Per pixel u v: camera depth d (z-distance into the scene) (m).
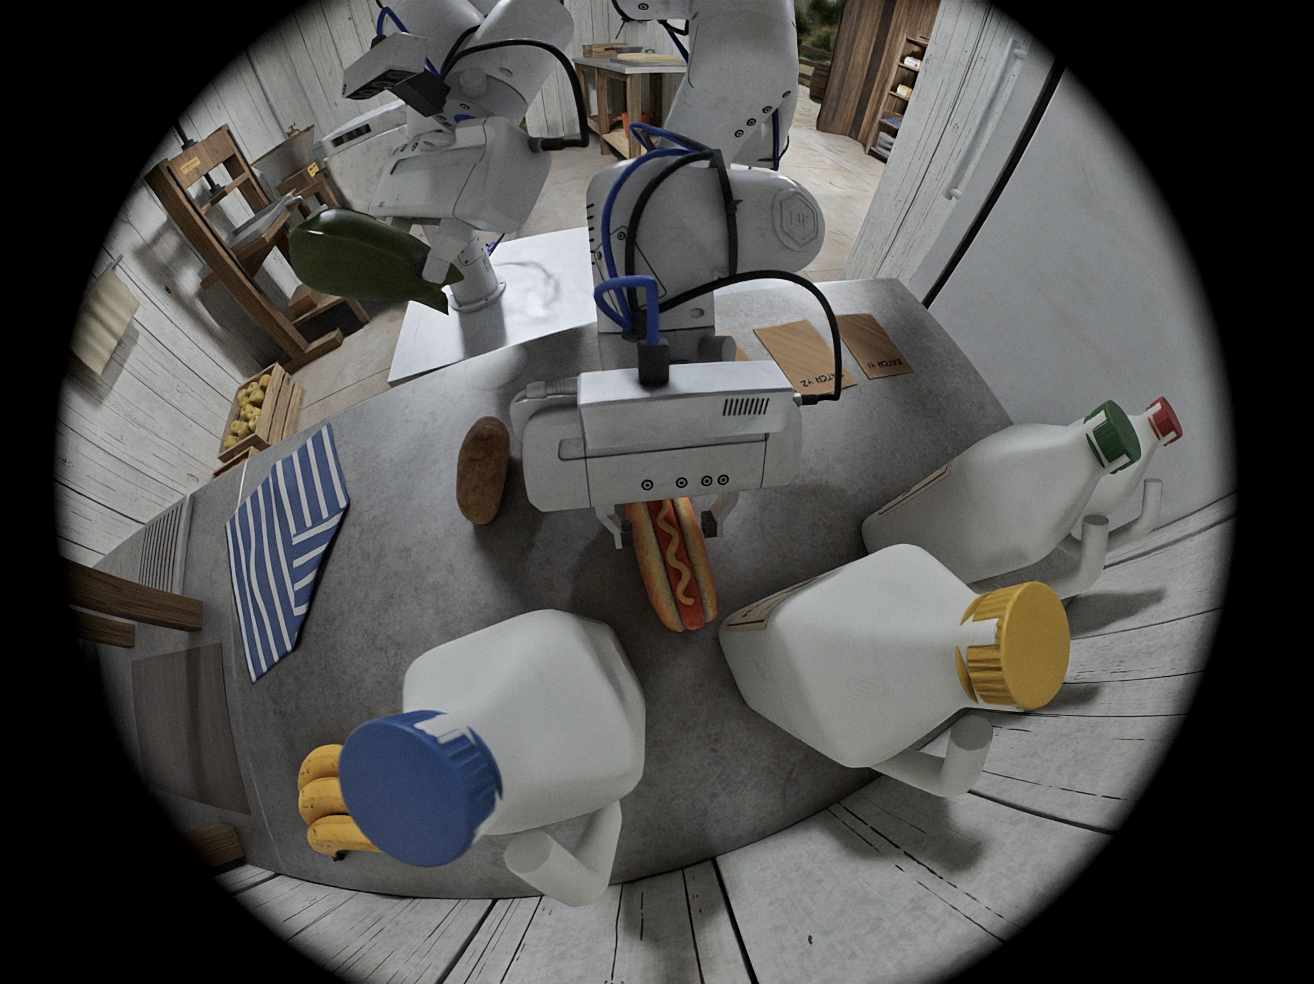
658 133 0.165
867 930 0.082
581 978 0.094
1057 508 0.135
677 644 0.296
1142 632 0.130
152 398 0.643
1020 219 0.301
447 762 0.058
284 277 1.557
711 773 0.248
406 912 0.147
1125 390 0.238
